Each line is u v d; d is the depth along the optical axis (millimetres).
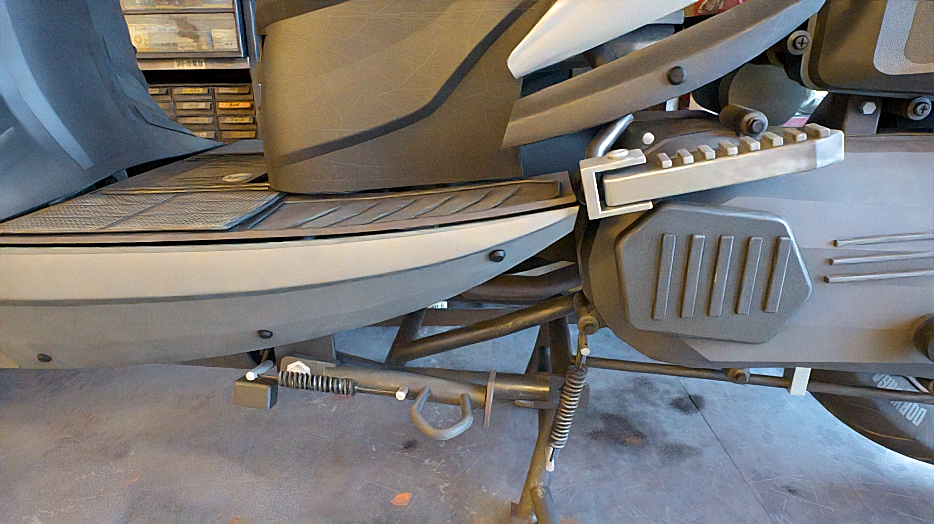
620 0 324
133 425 704
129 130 593
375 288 379
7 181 465
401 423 708
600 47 354
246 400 467
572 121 346
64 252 383
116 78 636
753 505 578
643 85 331
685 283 361
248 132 1424
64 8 531
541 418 566
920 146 369
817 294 365
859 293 362
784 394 760
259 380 473
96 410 733
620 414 722
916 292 357
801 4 307
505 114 385
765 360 388
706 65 323
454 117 397
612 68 341
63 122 522
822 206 347
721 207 348
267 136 442
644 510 574
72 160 520
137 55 1282
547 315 508
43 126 512
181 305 395
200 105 1396
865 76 343
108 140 560
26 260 387
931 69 327
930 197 344
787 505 577
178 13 1273
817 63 358
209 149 729
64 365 466
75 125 532
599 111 340
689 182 321
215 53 1283
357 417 719
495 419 715
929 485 600
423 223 359
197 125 1418
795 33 356
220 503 585
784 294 358
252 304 391
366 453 656
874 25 331
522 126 357
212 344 432
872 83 348
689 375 480
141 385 787
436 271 369
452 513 572
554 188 382
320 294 383
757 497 588
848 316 368
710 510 573
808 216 349
